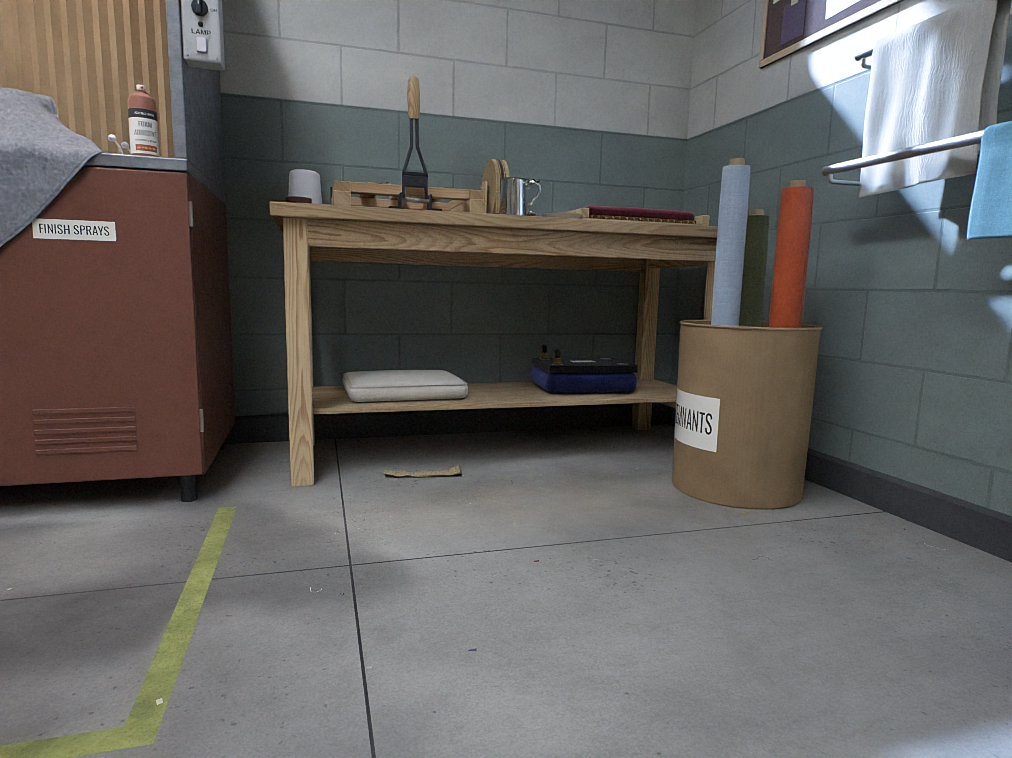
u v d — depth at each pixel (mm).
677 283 2737
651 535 1533
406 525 1562
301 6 2165
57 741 809
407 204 2186
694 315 2621
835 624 1140
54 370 1521
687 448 1825
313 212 1704
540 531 1543
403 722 859
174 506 1657
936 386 1602
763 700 923
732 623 1135
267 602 1173
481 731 845
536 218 1881
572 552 1425
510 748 816
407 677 958
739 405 1699
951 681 978
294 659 997
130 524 1529
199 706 883
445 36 2312
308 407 1814
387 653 1019
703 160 2536
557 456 2233
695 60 2573
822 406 1966
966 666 1019
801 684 963
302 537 1475
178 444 1624
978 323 1496
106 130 1956
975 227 1309
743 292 1879
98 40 1918
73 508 1627
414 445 2341
